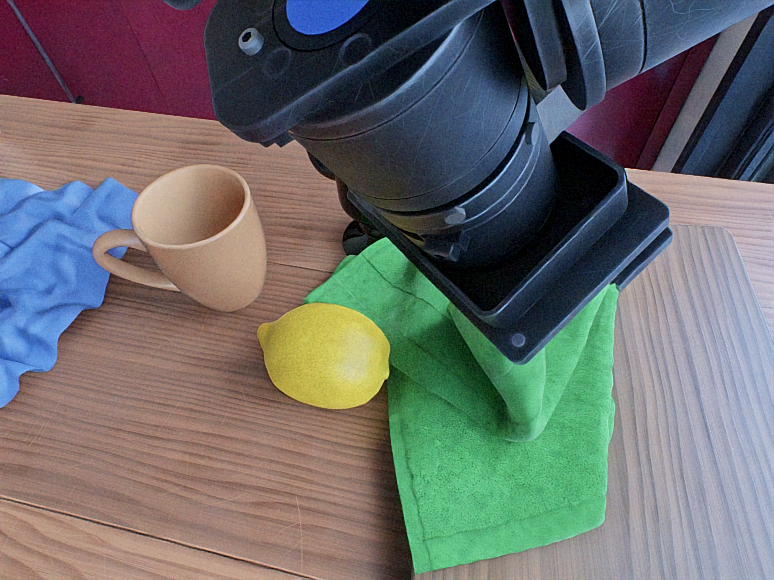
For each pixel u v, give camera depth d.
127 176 0.538
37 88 1.628
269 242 0.476
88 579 0.319
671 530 0.299
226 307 0.413
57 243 0.432
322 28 0.099
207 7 1.266
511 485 0.311
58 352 0.416
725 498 0.308
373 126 0.100
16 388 0.388
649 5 0.091
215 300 0.397
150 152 0.559
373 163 0.112
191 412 0.380
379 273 0.437
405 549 0.321
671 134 1.249
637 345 0.370
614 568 0.289
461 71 0.099
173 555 0.325
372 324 0.355
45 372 0.405
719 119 1.001
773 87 0.931
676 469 0.319
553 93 0.147
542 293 0.169
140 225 0.364
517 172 0.136
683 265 0.409
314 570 0.316
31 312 0.402
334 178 0.428
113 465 0.360
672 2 0.092
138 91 1.540
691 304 0.388
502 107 0.116
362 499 0.339
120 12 1.335
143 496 0.347
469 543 0.291
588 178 0.174
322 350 0.326
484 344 0.284
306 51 0.100
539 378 0.285
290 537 0.328
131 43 1.405
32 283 0.437
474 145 0.116
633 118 1.246
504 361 0.280
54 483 0.355
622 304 0.390
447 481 0.315
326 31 0.099
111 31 1.389
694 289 0.396
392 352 0.374
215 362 0.404
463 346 0.362
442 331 0.370
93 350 0.415
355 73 0.095
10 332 0.396
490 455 0.322
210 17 0.119
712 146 1.054
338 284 0.432
